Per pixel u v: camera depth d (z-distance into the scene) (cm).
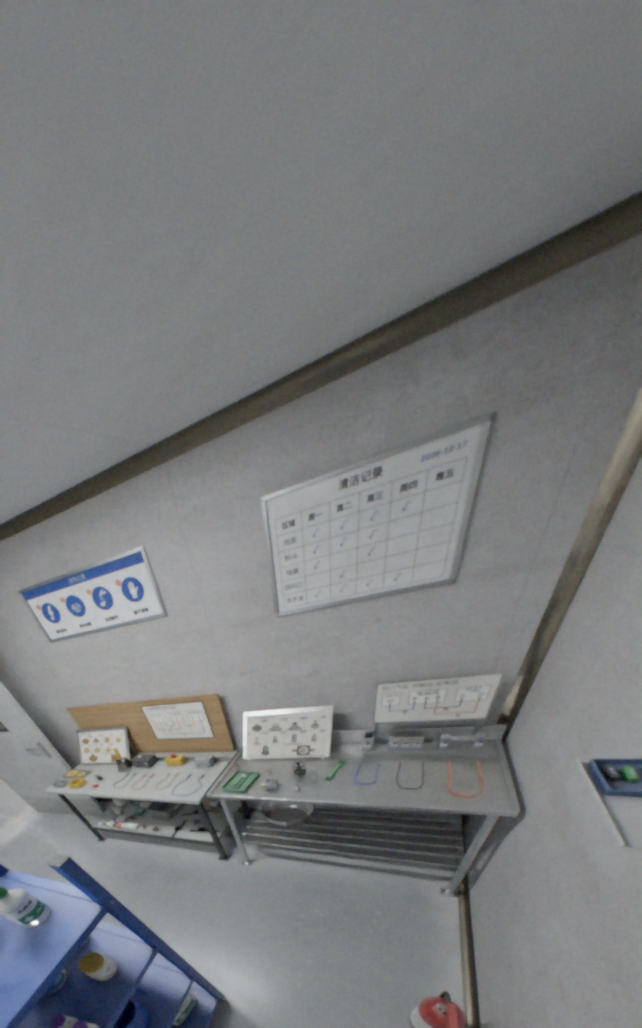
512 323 82.7
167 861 257.0
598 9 36.9
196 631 173.7
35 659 228.9
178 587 159.4
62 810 347.8
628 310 77.0
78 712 249.8
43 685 247.1
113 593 172.1
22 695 264.8
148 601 169.2
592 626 98.9
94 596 177.0
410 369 92.5
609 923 72.0
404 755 167.0
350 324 82.0
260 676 181.6
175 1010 120.9
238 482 122.8
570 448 93.8
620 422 88.2
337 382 98.3
